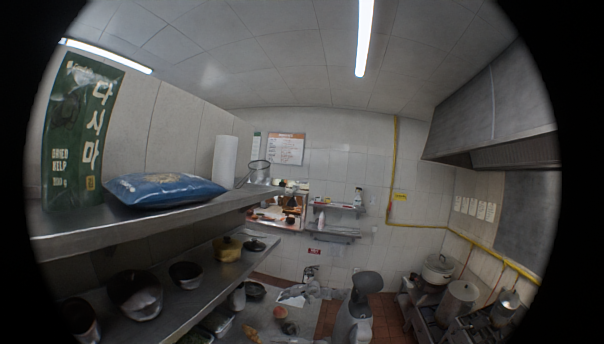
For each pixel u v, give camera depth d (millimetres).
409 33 602
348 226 2211
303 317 806
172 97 479
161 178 315
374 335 1219
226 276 561
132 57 789
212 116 720
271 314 810
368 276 560
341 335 517
